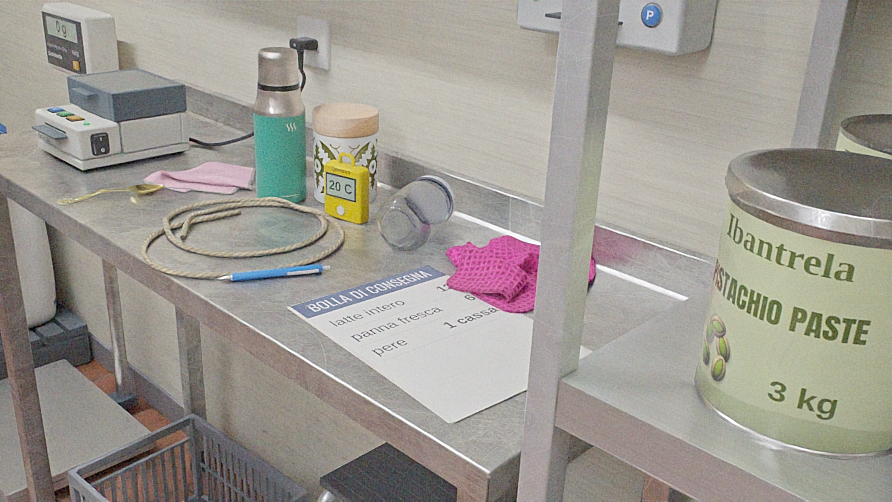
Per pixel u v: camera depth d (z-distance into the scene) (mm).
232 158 1556
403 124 1432
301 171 1347
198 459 2006
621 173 1159
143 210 1300
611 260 1160
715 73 1032
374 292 1073
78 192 1359
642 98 1109
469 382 889
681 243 1122
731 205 606
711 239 1091
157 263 1127
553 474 714
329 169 1274
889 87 903
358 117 1306
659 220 1136
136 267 1151
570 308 654
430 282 1107
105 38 1931
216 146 1610
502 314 1033
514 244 1204
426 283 1104
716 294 631
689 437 609
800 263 556
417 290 1084
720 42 1018
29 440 1797
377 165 1382
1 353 2406
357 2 1435
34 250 2452
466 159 1352
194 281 1083
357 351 937
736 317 605
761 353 592
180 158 1543
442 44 1326
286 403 1922
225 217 1288
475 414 839
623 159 1151
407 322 1004
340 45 1492
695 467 604
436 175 1354
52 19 1988
